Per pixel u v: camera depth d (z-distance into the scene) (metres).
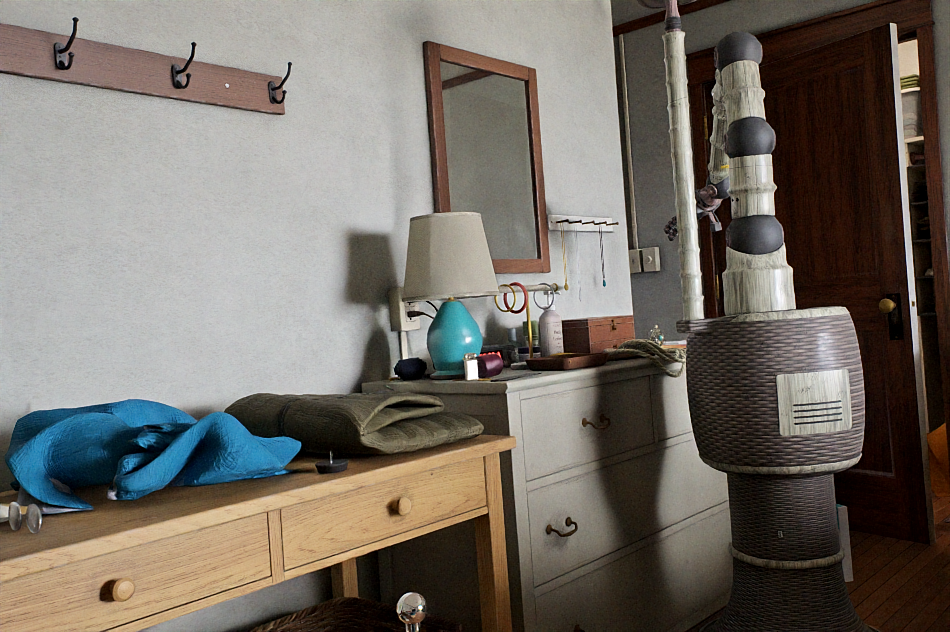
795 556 1.965
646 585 2.316
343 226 2.262
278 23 2.149
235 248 2.020
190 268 1.933
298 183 2.164
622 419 2.279
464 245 2.099
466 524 2.047
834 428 1.901
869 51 3.515
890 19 3.634
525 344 2.623
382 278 2.352
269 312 2.079
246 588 1.354
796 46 3.884
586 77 3.137
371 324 2.313
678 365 2.510
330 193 2.237
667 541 2.409
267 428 1.734
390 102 2.412
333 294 2.225
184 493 1.431
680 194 2.012
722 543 2.643
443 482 1.686
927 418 4.677
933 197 3.558
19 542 1.169
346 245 2.266
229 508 1.302
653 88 4.371
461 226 2.106
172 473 1.358
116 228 1.815
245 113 2.062
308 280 2.169
